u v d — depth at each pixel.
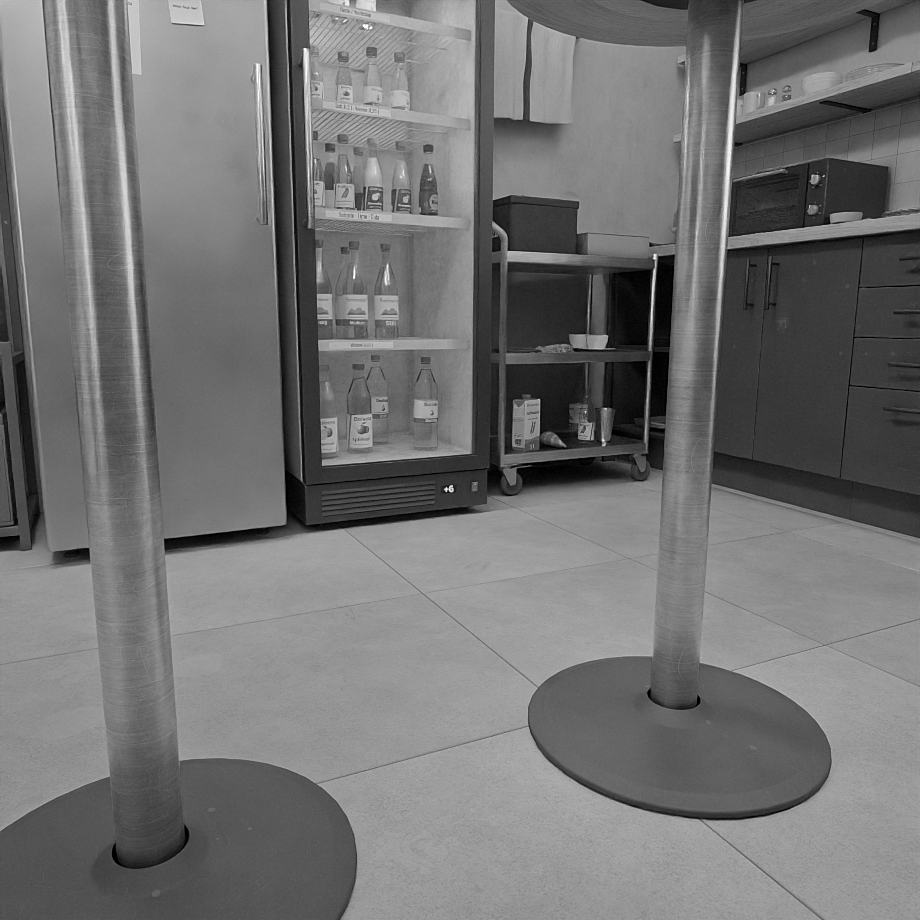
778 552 2.052
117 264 0.688
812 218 2.578
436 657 1.399
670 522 1.084
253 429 2.034
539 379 3.181
